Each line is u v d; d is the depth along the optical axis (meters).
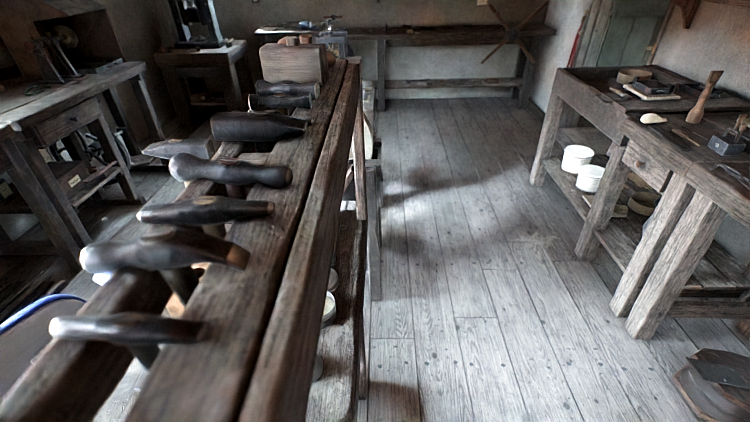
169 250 0.295
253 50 4.368
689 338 1.768
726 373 1.443
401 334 1.799
